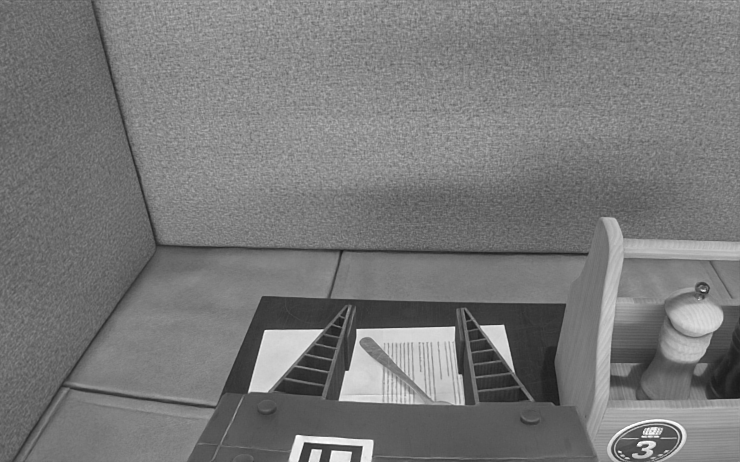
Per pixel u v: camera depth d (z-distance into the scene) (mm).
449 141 1122
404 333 653
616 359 562
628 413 413
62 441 874
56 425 904
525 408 160
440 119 1098
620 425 422
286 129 1155
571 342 509
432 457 141
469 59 1024
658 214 1148
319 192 1234
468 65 1031
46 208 923
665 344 466
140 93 1147
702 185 1093
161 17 1051
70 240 998
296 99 1114
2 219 808
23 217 860
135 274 1259
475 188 1175
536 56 1003
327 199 1242
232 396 169
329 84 1087
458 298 1161
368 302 708
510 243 1246
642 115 1031
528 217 1198
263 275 1282
